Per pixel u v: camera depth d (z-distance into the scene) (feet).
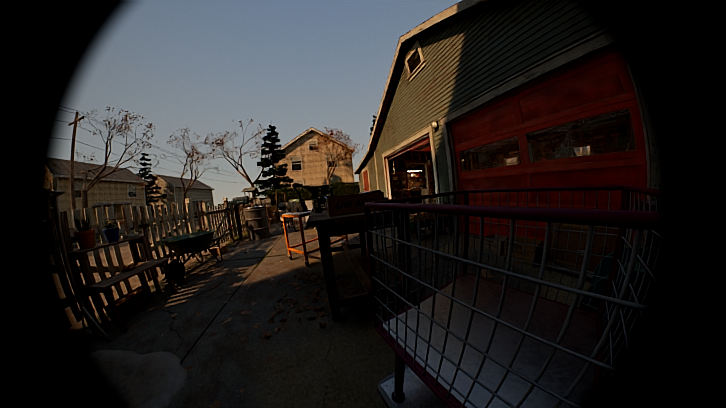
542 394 0.371
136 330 1.911
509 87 4.459
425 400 1.175
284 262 7.339
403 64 11.137
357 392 1.679
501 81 4.748
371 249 1.317
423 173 33.090
